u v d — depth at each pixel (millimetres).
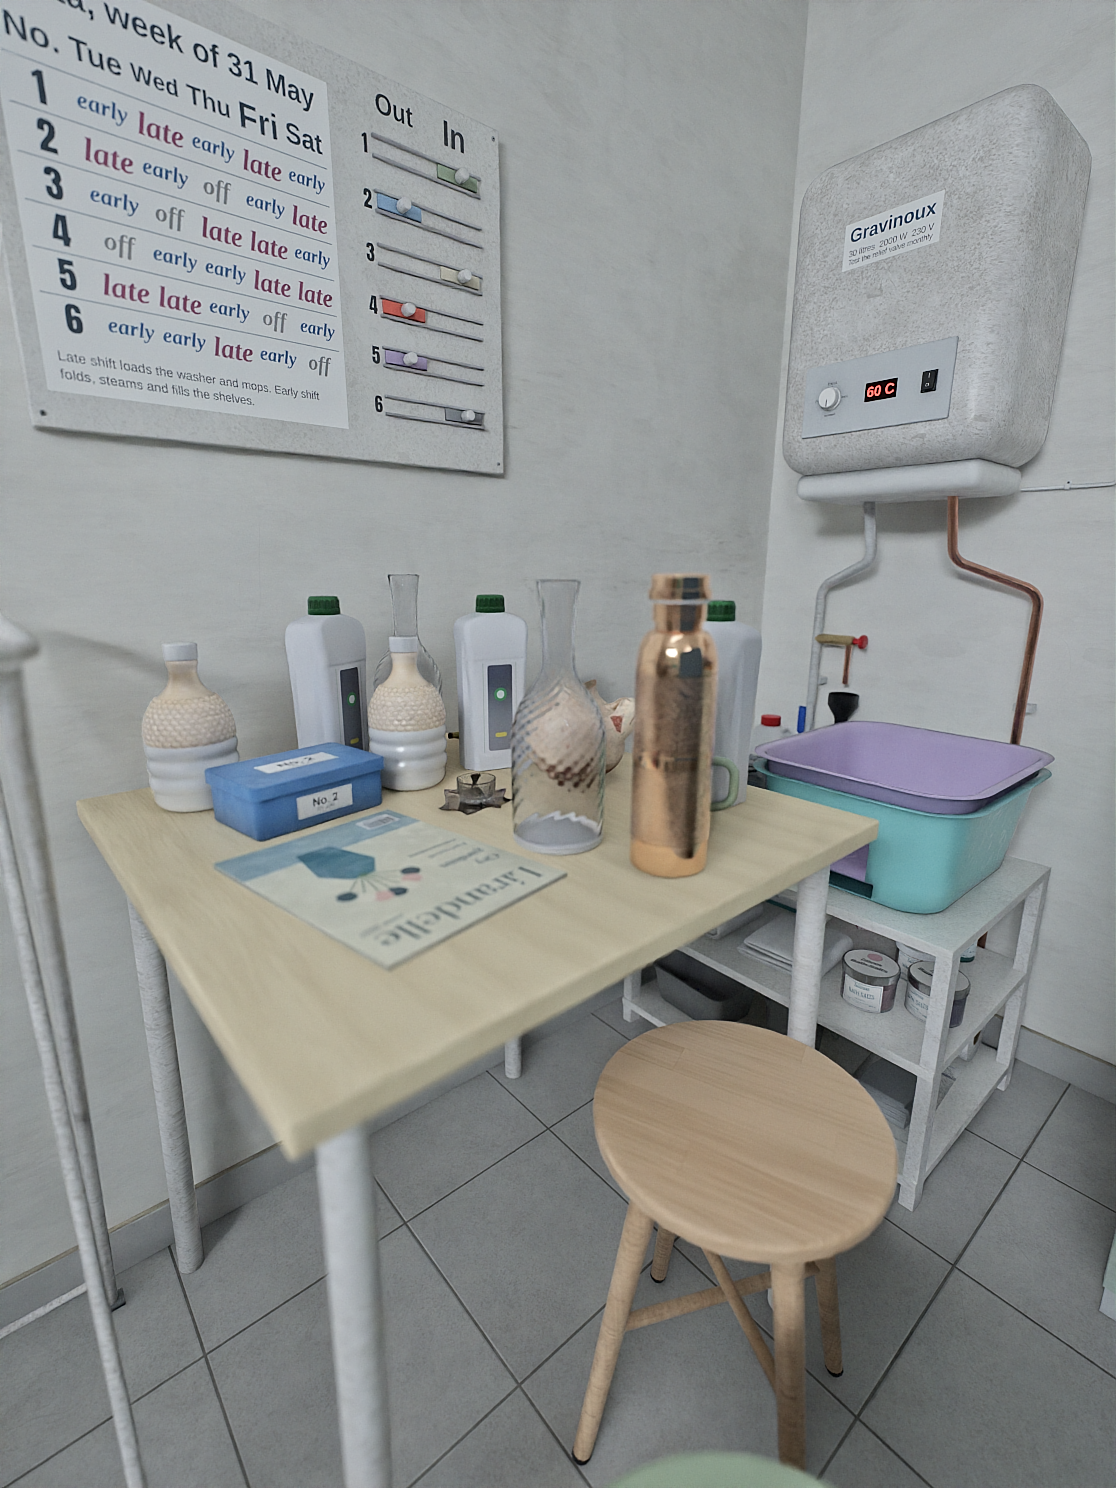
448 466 1131
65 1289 997
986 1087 1338
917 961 1287
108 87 775
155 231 826
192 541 929
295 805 768
